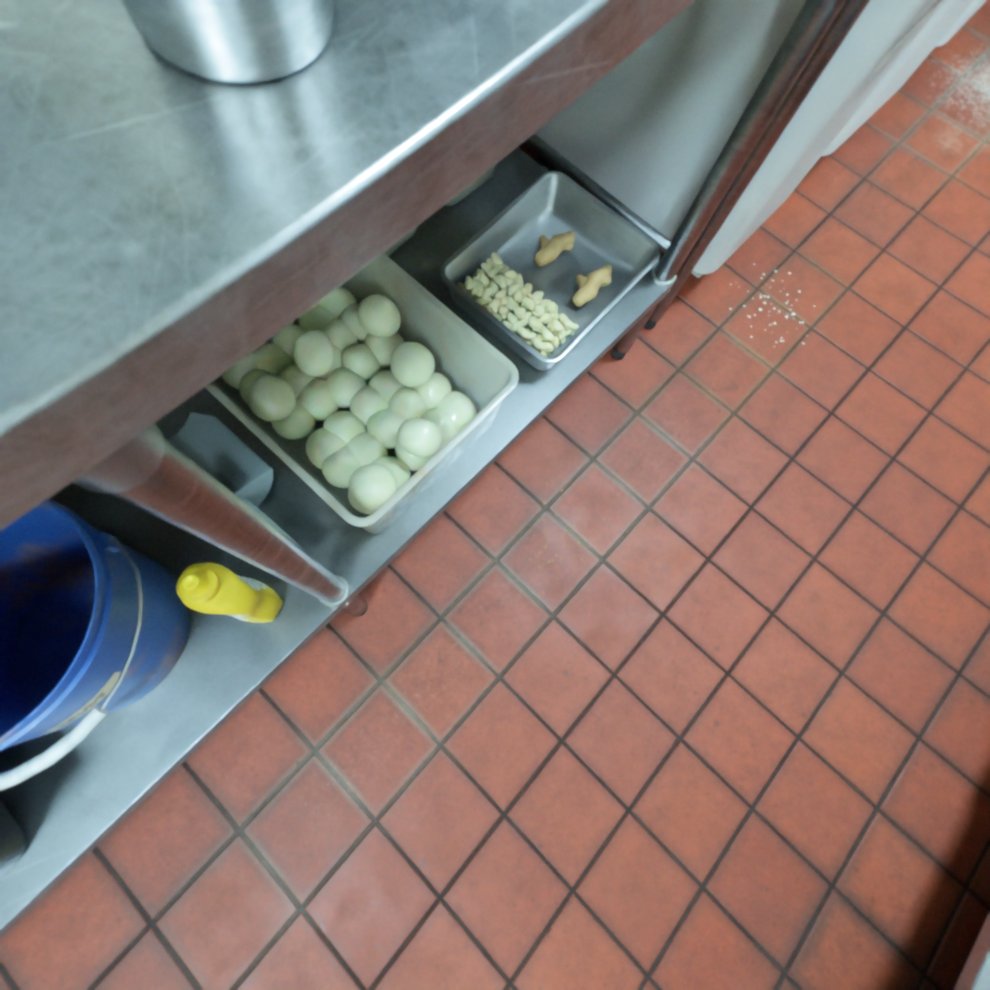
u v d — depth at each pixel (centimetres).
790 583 109.8
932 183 144.9
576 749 97.5
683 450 117.6
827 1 59.2
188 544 78.4
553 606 105.0
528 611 104.4
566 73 24.7
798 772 99.1
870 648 106.9
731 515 113.5
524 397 89.5
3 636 71.3
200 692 72.6
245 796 92.0
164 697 72.2
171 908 87.1
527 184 103.3
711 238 99.8
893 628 108.4
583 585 106.8
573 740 97.9
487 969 87.2
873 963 91.4
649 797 96.0
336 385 81.1
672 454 116.9
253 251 18.4
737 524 113.1
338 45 21.4
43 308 17.2
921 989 91.0
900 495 117.4
